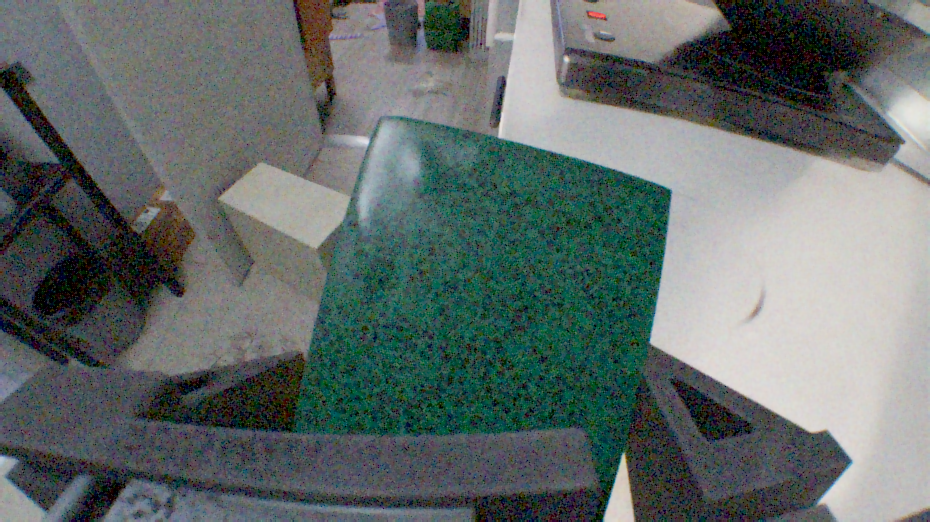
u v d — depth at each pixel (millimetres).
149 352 1004
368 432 72
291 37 1185
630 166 254
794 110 266
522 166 81
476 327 76
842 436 143
